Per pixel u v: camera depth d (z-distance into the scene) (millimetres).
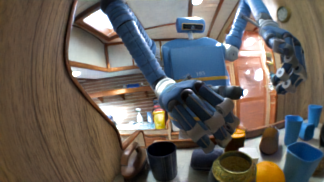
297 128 176
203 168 235
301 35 243
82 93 188
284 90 166
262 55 1209
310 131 172
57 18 107
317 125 182
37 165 68
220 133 169
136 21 427
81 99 186
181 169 271
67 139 137
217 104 186
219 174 120
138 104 1909
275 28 173
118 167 270
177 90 236
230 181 103
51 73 116
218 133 169
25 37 61
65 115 142
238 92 165
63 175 104
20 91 63
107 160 232
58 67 130
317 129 175
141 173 253
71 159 133
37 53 86
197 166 238
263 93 1260
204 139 177
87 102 203
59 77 133
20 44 56
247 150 202
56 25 110
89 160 175
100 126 236
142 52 360
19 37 53
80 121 176
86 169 159
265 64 1246
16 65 56
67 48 142
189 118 193
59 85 134
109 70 1414
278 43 137
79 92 182
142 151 328
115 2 282
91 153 187
